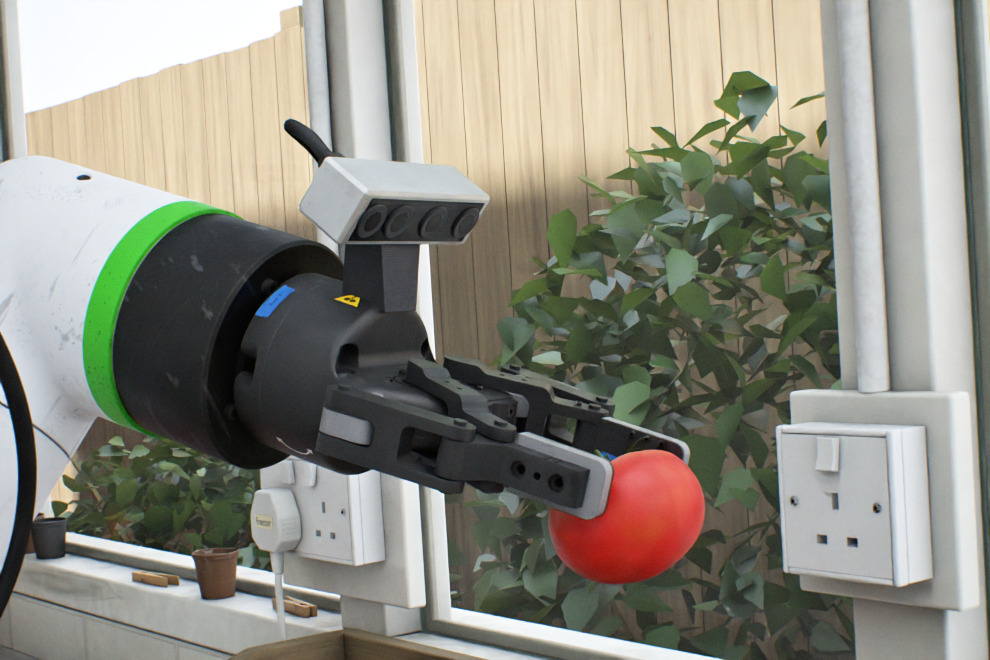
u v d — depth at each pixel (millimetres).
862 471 935
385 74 1430
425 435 647
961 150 970
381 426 613
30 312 721
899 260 966
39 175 756
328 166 645
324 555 1396
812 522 966
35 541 1999
